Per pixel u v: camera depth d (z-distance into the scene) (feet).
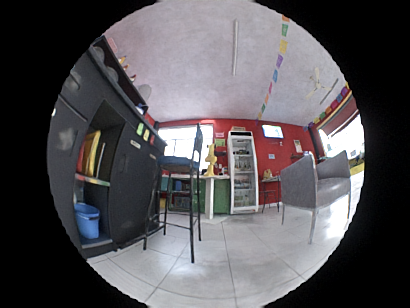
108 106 1.290
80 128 0.687
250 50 3.668
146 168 2.818
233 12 1.365
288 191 2.785
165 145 3.856
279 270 0.694
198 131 2.482
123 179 1.797
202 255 1.723
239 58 4.397
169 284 0.645
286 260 0.881
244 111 9.281
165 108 9.153
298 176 2.226
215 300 0.374
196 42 3.533
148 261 1.117
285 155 8.690
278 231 2.438
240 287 0.595
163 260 1.307
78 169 0.769
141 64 4.365
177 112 9.820
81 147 0.837
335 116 4.599
